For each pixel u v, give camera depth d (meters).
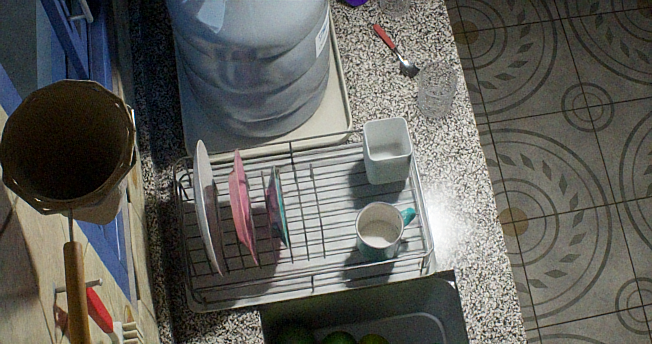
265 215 1.814
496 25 3.001
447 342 1.908
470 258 1.773
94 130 0.883
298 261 1.776
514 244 2.710
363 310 1.882
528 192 2.773
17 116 0.830
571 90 2.904
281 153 1.855
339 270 1.673
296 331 1.835
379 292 1.815
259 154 1.844
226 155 1.864
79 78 1.603
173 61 1.956
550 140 2.838
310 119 1.891
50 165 0.886
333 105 1.902
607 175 2.789
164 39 1.978
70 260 0.768
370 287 1.780
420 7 1.994
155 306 1.672
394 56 1.948
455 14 3.021
